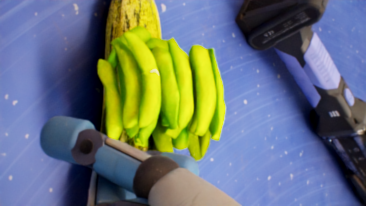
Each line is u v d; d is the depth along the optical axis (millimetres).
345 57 723
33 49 355
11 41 343
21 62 347
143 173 192
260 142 543
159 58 341
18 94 343
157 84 329
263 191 537
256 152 536
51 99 362
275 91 576
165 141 355
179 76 347
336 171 662
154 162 193
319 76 556
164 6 459
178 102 336
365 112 593
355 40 756
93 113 387
